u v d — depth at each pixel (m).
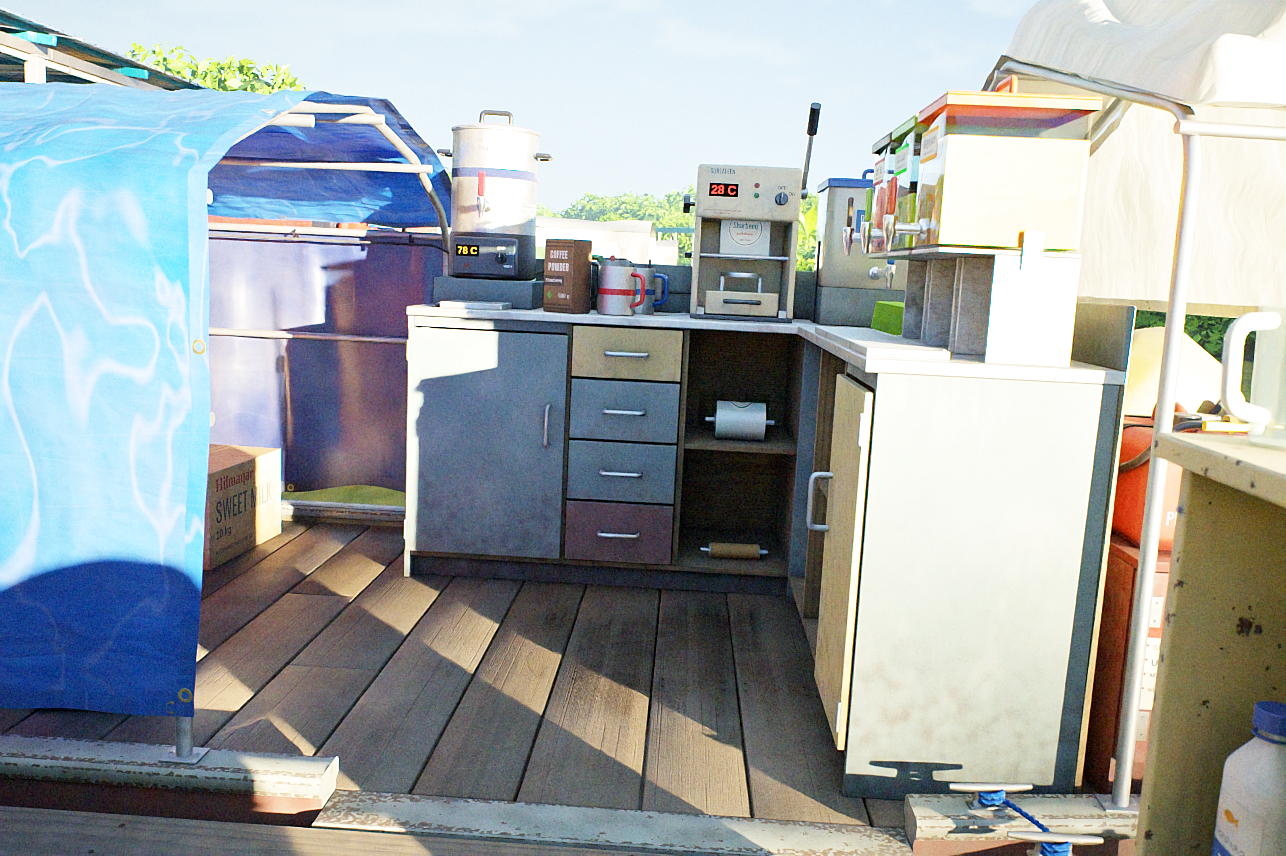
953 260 2.049
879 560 1.685
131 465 1.581
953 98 1.597
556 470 2.766
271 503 3.150
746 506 3.222
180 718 1.645
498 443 2.763
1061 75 2.067
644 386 2.723
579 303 2.762
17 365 1.574
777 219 2.762
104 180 1.509
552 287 2.773
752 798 1.729
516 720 1.978
